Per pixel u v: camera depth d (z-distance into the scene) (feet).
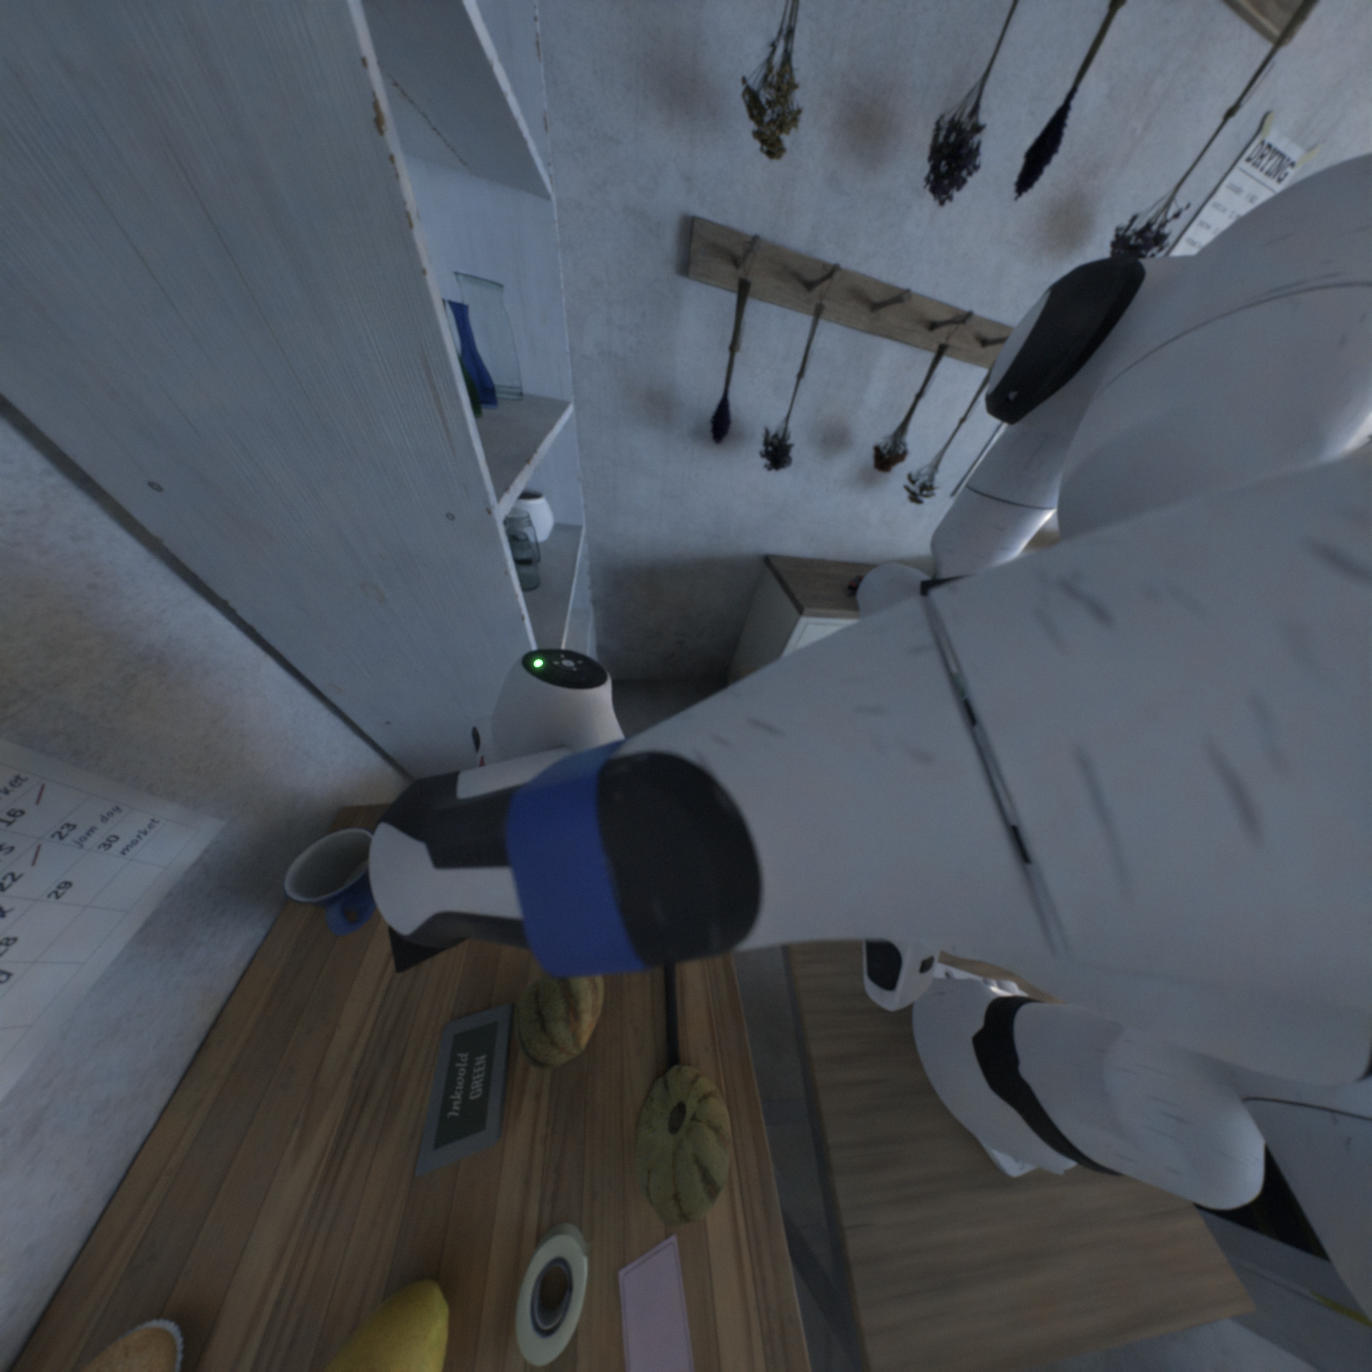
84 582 0.871
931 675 0.235
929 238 2.705
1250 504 0.181
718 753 0.284
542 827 0.297
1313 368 0.495
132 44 0.499
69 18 0.480
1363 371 0.486
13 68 0.498
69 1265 0.831
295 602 1.162
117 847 0.900
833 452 3.797
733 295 2.763
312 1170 0.971
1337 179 0.528
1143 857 0.167
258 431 0.829
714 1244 0.996
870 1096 1.260
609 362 2.941
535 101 1.940
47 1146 0.802
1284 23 2.211
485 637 1.404
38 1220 0.788
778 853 0.256
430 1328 0.777
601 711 0.833
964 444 3.969
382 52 1.176
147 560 0.988
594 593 4.661
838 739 0.256
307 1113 1.035
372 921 1.371
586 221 2.378
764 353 3.065
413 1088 1.101
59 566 0.832
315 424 0.837
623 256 2.521
